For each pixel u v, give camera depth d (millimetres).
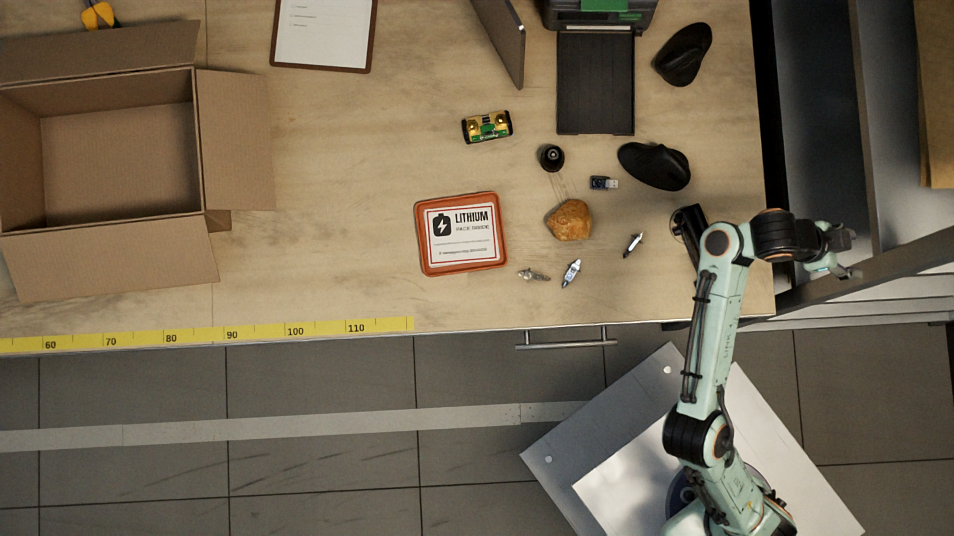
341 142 1705
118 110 1715
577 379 2526
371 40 1721
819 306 2035
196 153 1704
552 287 1669
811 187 1680
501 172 1693
